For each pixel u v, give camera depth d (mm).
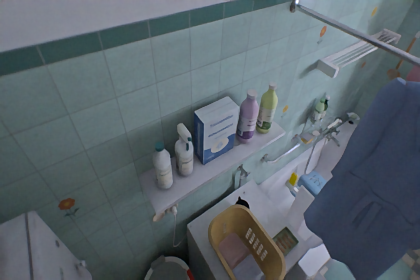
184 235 1705
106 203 1016
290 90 1470
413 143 918
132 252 1384
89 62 657
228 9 845
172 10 728
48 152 730
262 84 1243
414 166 949
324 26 1299
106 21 633
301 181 1797
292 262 1361
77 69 648
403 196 1032
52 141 718
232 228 1432
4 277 493
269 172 2073
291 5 1031
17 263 512
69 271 683
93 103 731
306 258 1670
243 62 1054
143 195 1145
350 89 2172
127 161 955
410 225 1024
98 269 1263
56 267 599
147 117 892
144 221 1279
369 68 2171
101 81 708
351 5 1353
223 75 1021
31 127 659
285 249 1405
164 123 964
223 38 906
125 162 951
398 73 2141
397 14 1859
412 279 2123
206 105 1062
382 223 1164
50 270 555
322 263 1652
